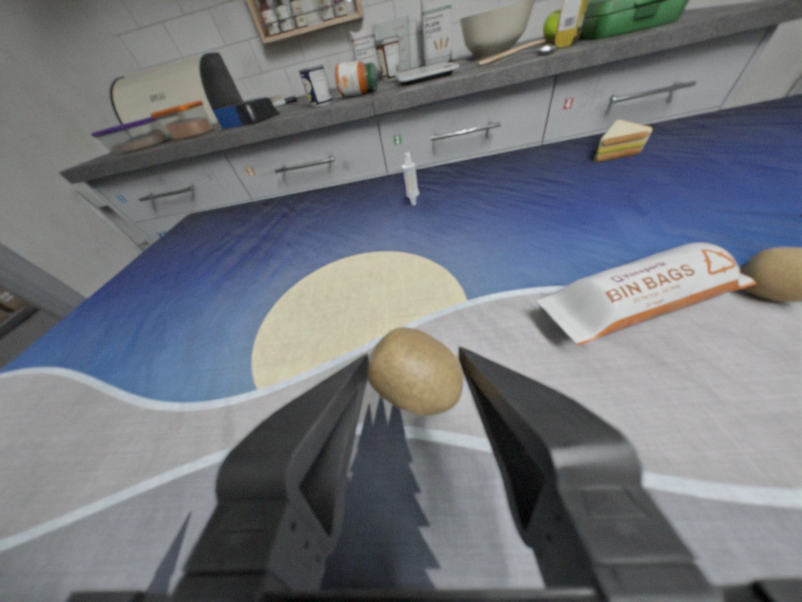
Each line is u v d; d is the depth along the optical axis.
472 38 0.797
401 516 0.171
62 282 1.090
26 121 1.049
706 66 0.651
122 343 0.353
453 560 0.152
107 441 0.250
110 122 1.185
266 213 0.592
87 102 1.129
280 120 0.685
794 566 0.129
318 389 0.097
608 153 0.460
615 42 0.588
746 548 0.136
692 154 0.431
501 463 0.091
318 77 0.688
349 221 0.487
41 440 0.265
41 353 0.370
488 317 0.272
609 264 0.293
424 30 0.911
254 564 0.051
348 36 0.991
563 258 0.313
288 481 0.061
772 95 1.164
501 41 0.780
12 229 0.975
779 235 0.278
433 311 0.291
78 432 0.264
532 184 0.459
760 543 0.136
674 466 0.164
